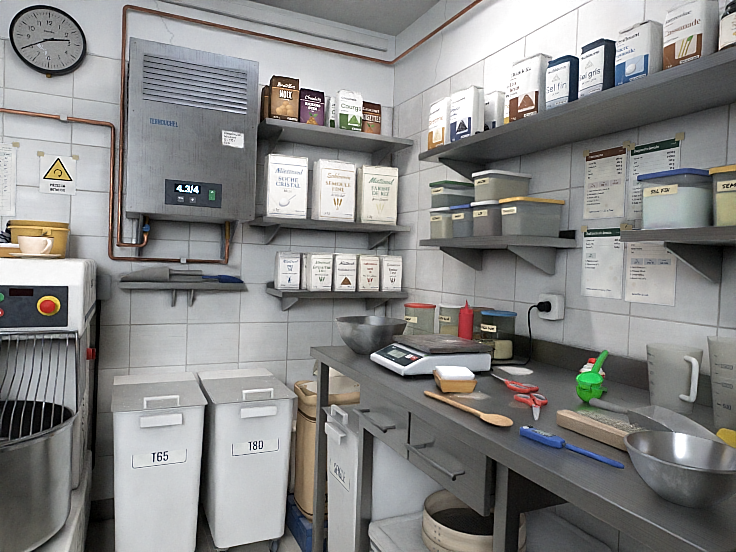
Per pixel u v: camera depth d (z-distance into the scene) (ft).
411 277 8.821
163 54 6.672
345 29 9.023
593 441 3.292
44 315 5.110
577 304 5.562
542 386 4.762
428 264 8.333
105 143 7.621
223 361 8.455
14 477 4.446
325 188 8.149
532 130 5.218
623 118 4.693
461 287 7.497
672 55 3.775
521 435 3.345
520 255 5.637
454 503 5.443
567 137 5.447
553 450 3.104
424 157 6.799
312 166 8.967
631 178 4.990
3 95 7.084
